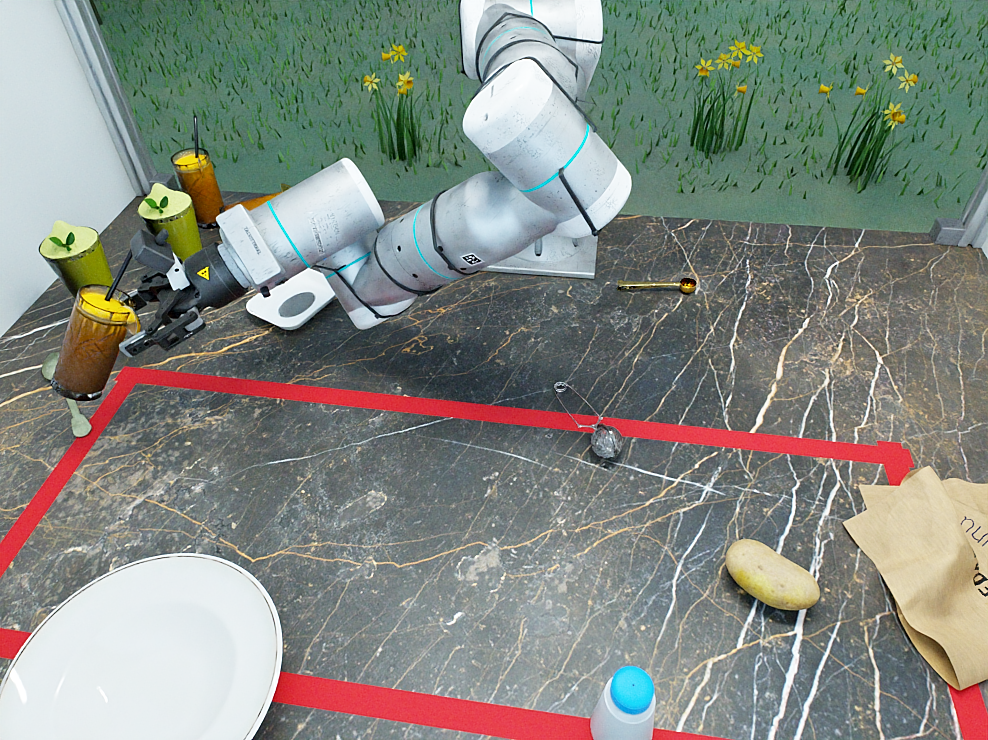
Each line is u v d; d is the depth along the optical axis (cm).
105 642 75.6
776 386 103.7
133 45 404.9
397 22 425.4
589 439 97.6
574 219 75.9
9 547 87.8
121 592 78.2
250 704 68.9
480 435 98.7
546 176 72.2
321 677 75.3
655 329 113.4
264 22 432.6
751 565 78.1
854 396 101.9
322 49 397.6
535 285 122.5
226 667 73.7
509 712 72.2
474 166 297.4
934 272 121.9
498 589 82.0
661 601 80.3
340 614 80.3
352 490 92.6
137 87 367.5
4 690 69.6
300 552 86.2
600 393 103.7
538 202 75.8
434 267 87.2
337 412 102.6
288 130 326.6
